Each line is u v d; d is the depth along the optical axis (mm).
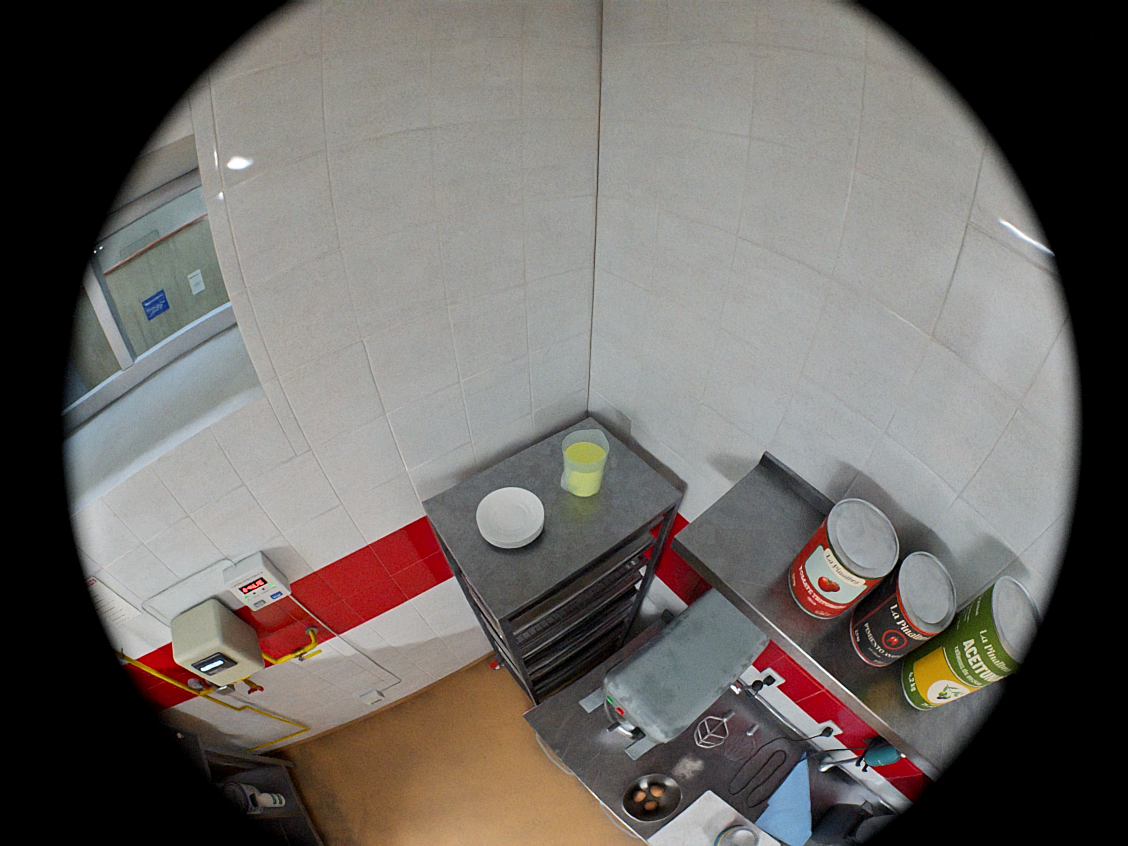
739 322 741
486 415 1084
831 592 500
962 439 414
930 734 310
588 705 1197
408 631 1430
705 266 747
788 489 764
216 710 865
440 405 967
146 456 492
